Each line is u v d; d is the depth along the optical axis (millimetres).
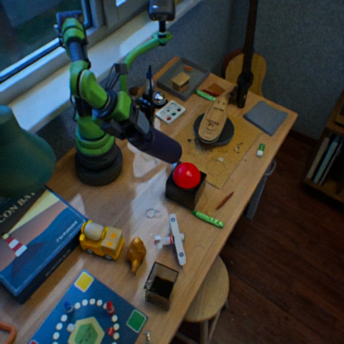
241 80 1457
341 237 2035
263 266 1890
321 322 1730
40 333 914
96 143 1112
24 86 1134
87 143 1109
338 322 1737
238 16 2252
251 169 1309
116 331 925
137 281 1014
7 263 965
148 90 1507
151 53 1579
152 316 957
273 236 2009
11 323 930
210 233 1126
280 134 1436
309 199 2190
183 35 1780
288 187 2240
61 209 1080
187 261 1061
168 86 1589
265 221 2069
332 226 2077
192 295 999
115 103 753
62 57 1225
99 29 1331
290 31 2110
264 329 1691
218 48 2274
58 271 1021
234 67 2085
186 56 1903
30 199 1097
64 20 804
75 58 733
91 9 1286
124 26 1441
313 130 2405
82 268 1030
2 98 1082
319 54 2086
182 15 1579
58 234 1027
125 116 760
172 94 1551
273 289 1815
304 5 1981
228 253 1924
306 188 2244
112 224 1126
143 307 970
